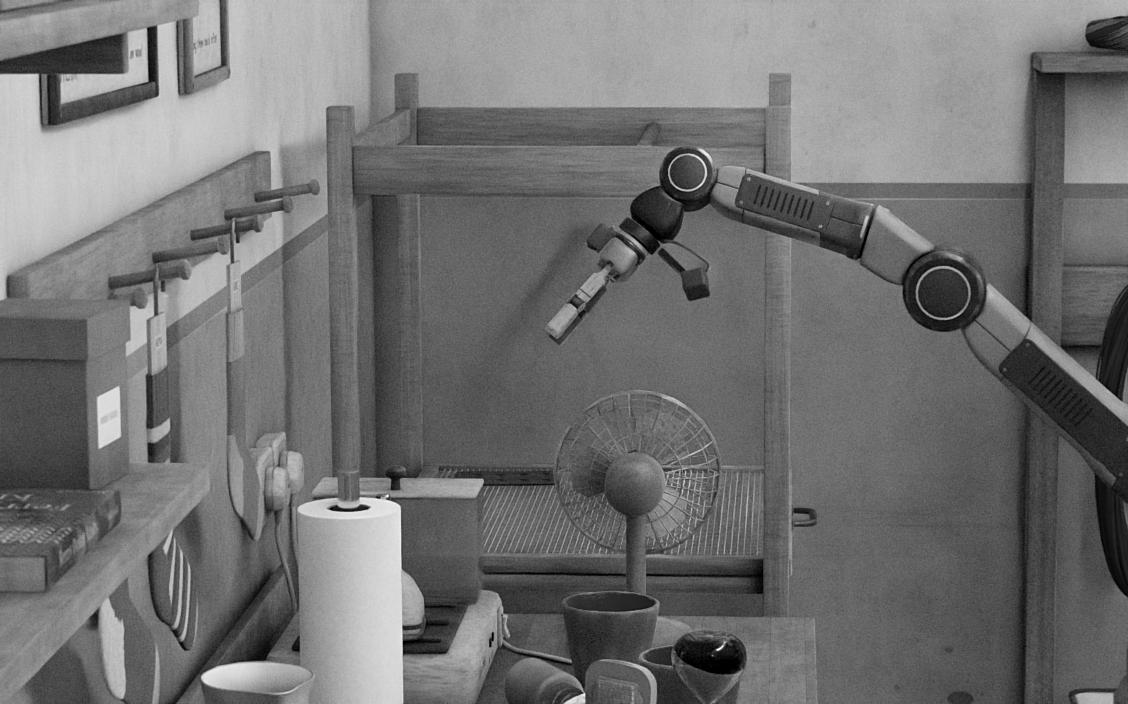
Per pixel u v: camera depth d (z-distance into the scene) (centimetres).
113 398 220.4
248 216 330.5
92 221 275.9
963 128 453.7
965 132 453.8
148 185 300.0
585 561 385.5
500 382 464.9
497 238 461.5
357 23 444.8
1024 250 455.8
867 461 462.6
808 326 460.0
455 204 461.2
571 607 334.7
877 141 455.0
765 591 380.9
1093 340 454.2
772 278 374.7
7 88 245.6
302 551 299.1
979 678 466.5
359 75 447.2
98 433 217.2
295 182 389.6
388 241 462.8
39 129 256.2
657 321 461.6
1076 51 450.7
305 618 299.8
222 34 333.5
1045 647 457.3
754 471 443.2
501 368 464.5
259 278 363.5
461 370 465.0
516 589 386.5
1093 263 455.4
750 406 462.6
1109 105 451.6
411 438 448.7
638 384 463.3
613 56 455.9
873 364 460.2
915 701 467.8
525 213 460.6
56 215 262.3
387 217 462.2
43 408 215.5
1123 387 442.0
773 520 379.4
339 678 298.4
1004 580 463.8
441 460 467.4
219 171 334.2
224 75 332.1
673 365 462.5
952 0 450.9
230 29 343.6
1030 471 453.4
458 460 467.2
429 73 458.4
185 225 309.1
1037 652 457.5
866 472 462.8
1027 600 456.4
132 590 293.8
